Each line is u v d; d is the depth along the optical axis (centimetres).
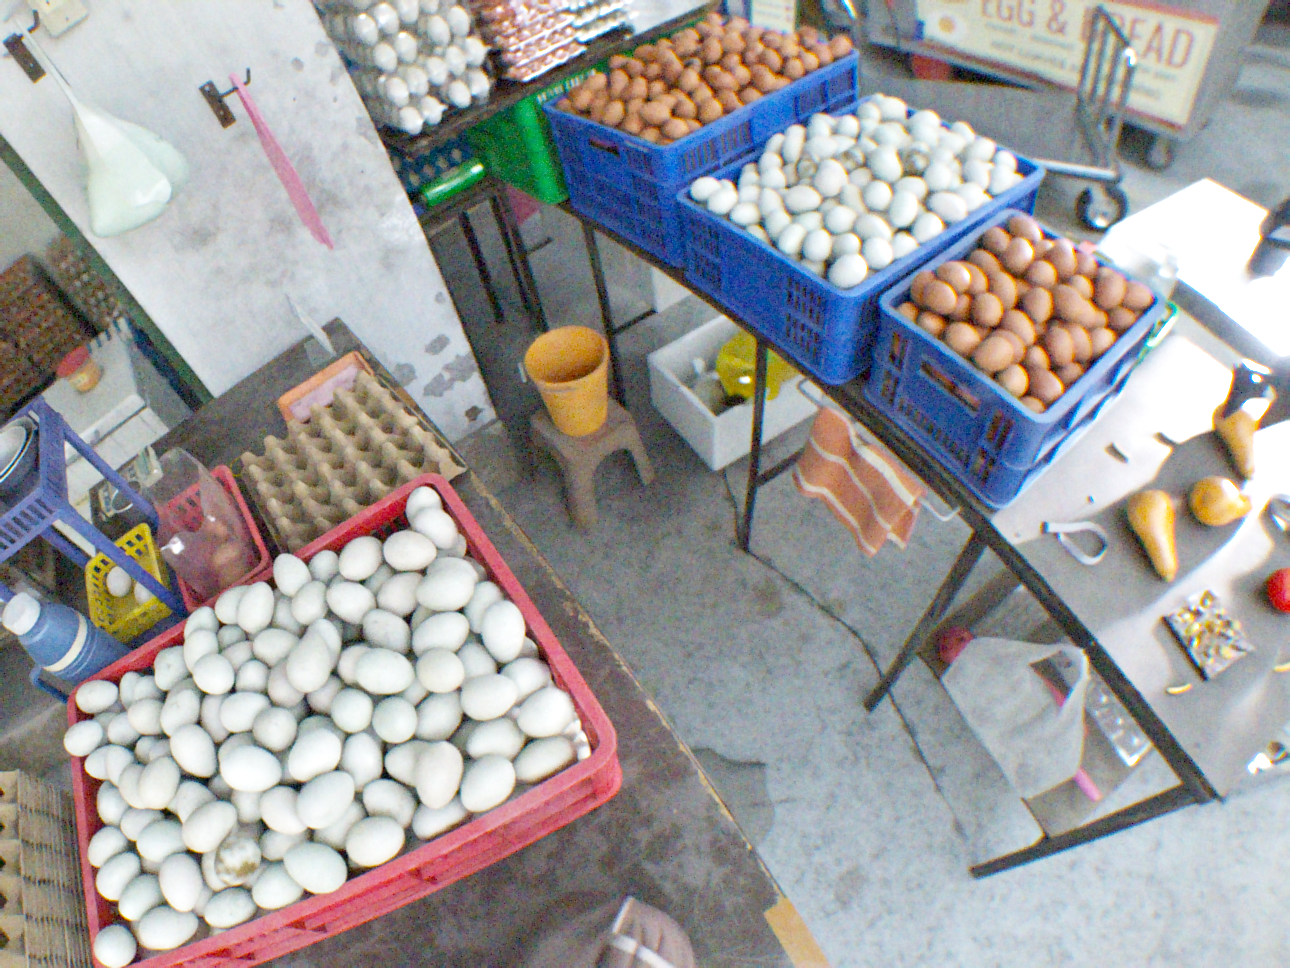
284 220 127.7
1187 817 51.9
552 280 243.7
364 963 63.4
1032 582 52.8
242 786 61.1
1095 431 51.6
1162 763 60.1
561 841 61.2
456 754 56.5
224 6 96.7
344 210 129.6
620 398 184.3
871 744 106.6
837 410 151.0
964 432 59.4
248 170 118.8
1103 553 45.7
